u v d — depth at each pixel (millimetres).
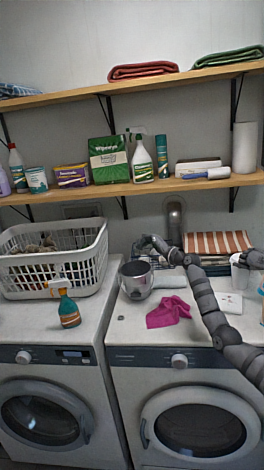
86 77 1329
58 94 1101
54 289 1343
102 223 1465
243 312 1044
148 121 1381
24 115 1444
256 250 1014
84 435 1124
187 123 1362
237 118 1323
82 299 1248
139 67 1063
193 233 1409
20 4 1233
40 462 1467
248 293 1143
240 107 1301
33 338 1051
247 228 1560
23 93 1178
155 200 1557
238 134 1206
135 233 1663
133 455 1309
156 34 1218
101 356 1097
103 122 1410
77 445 1244
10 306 1263
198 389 1010
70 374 1101
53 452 1394
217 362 960
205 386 1020
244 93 1274
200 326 1005
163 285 1243
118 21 1215
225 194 1492
